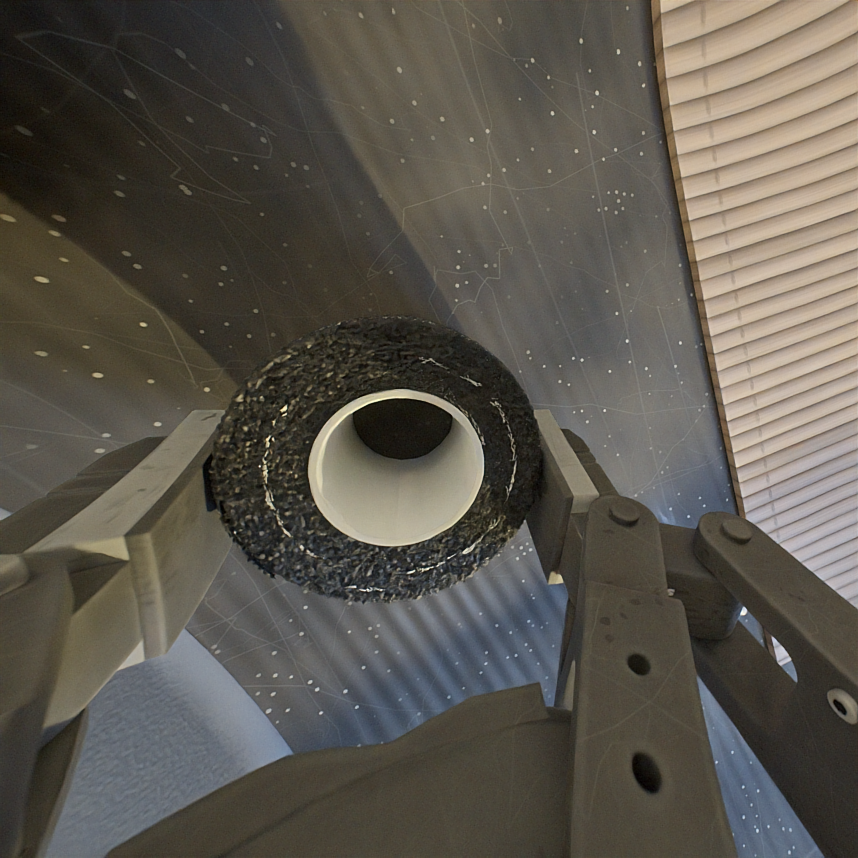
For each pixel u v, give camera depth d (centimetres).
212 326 11.5
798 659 6.3
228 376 11.8
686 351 15.4
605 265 14.1
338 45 11.3
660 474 16.1
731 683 7.6
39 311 10.9
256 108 11.1
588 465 10.0
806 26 14.0
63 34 10.5
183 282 11.2
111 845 11.3
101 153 10.7
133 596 6.7
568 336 14.1
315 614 13.5
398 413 13.1
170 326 11.3
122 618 6.6
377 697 14.6
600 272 14.1
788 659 18.9
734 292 15.1
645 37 13.2
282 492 7.9
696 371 15.7
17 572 5.6
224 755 13.2
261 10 11.0
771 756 7.0
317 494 8.1
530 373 14.0
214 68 10.9
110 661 6.7
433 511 9.6
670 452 16.0
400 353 8.1
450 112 12.1
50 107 10.6
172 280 11.2
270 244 11.5
